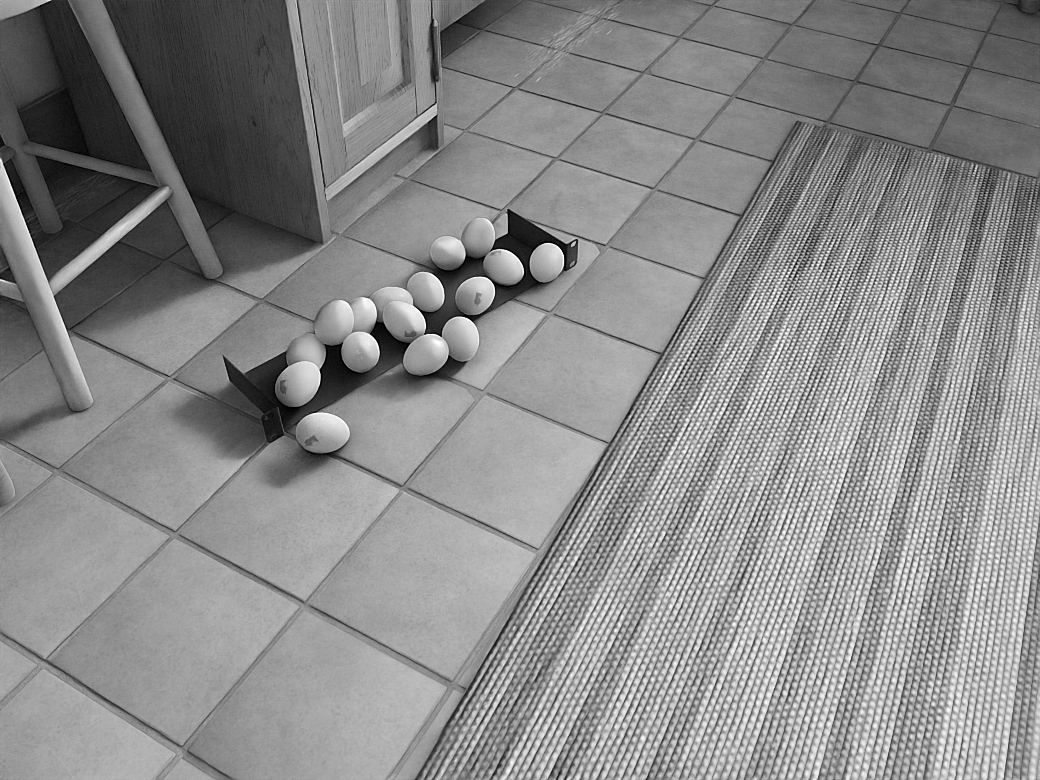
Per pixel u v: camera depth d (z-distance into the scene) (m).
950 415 1.091
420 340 1.108
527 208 1.380
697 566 0.939
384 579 0.929
